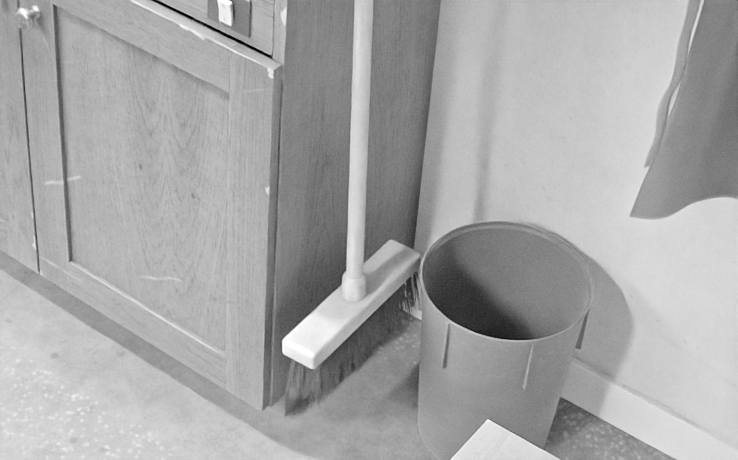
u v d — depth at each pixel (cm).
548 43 229.6
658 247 236.9
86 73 231.9
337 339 230.4
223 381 249.7
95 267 256.4
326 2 209.8
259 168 218.2
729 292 232.9
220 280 238.0
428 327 238.6
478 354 232.6
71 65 233.1
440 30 240.7
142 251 246.2
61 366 261.9
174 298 247.5
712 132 211.9
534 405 241.4
